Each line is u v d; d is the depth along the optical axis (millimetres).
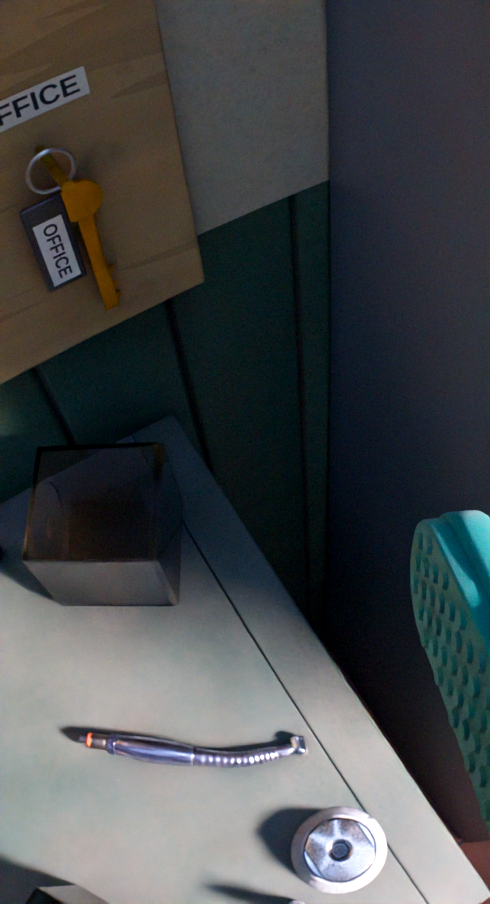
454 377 457
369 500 724
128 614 486
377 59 352
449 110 325
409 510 638
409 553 690
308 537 926
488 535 105
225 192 445
